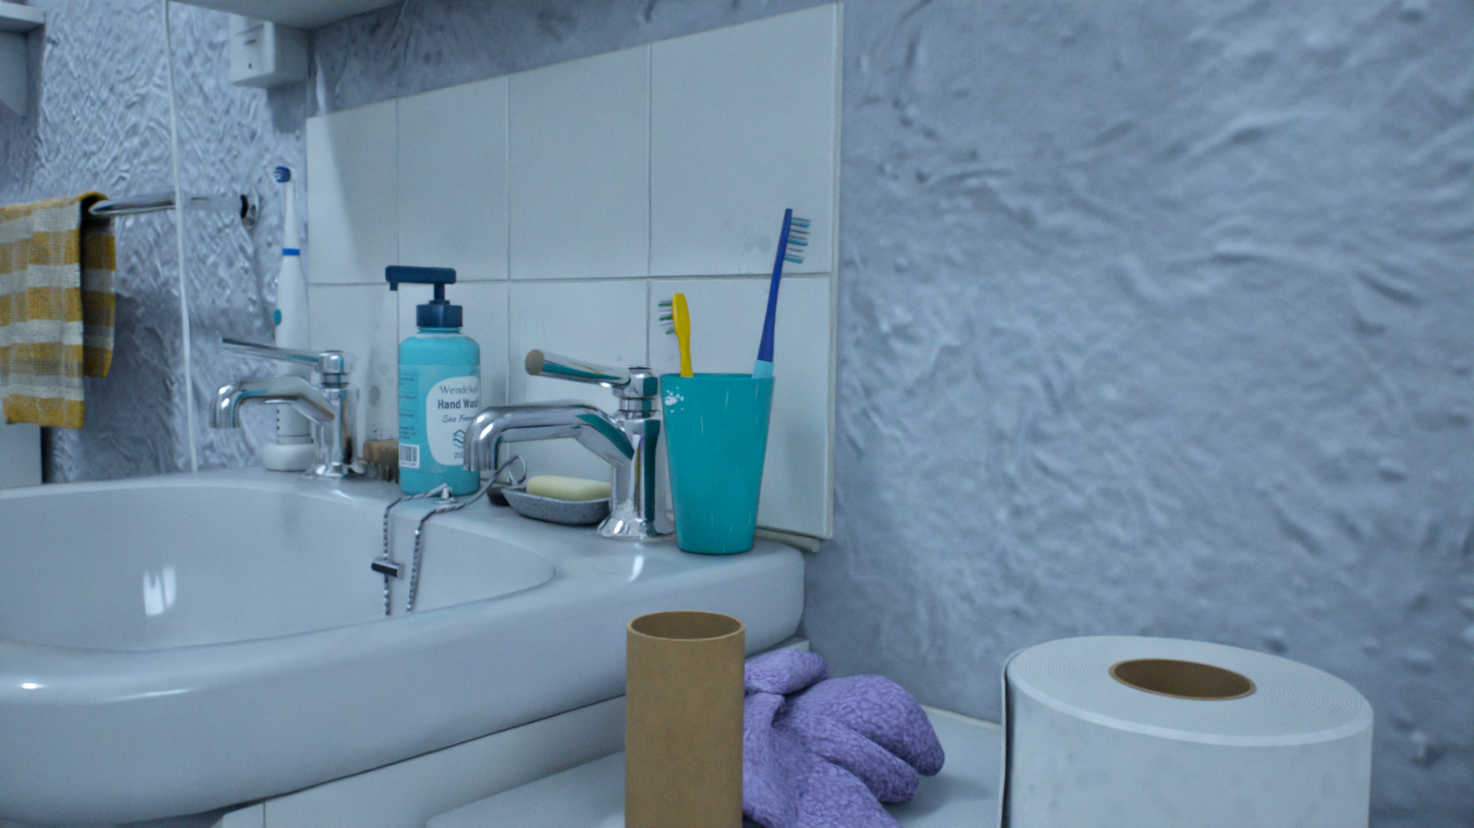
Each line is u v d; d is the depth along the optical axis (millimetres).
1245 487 524
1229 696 379
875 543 664
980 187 606
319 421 932
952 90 615
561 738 560
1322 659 505
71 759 412
